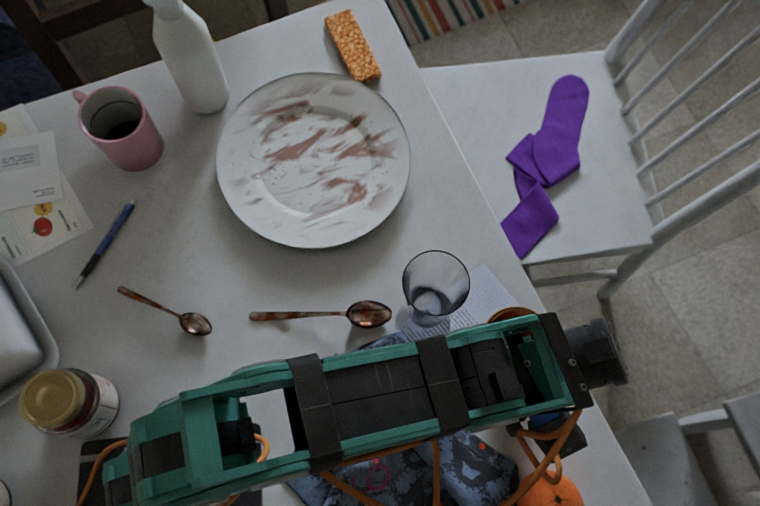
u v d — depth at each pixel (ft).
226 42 3.628
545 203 4.371
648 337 5.711
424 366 1.910
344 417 1.782
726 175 6.135
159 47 3.029
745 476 5.422
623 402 5.557
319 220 3.311
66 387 2.727
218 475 1.619
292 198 3.365
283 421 3.075
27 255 3.278
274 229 3.271
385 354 1.880
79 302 3.218
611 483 3.026
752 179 3.544
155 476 1.775
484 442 3.039
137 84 3.547
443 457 2.957
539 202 4.372
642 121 6.279
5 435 3.050
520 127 4.589
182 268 3.271
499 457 3.020
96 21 3.962
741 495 5.383
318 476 2.998
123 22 6.488
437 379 1.907
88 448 3.002
